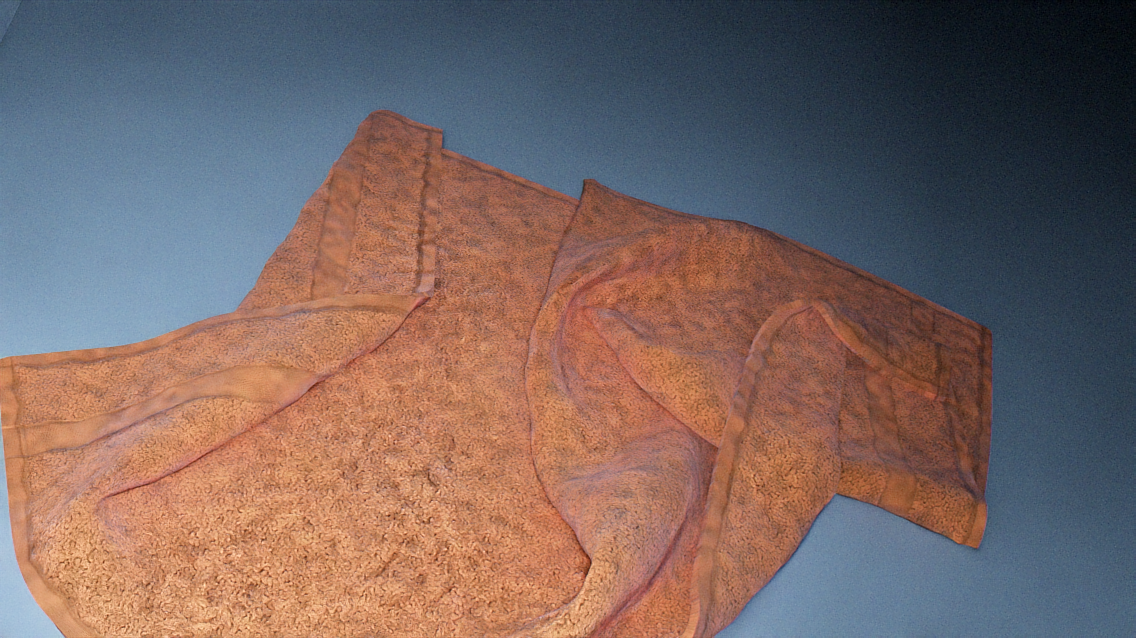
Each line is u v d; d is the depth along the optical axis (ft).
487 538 1.416
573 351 1.714
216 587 1.343
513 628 1.278
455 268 1.949
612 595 1.170
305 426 1.598
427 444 1.571
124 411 1.594
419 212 2.078
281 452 1.552
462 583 1.350
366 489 1.493
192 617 1.302
